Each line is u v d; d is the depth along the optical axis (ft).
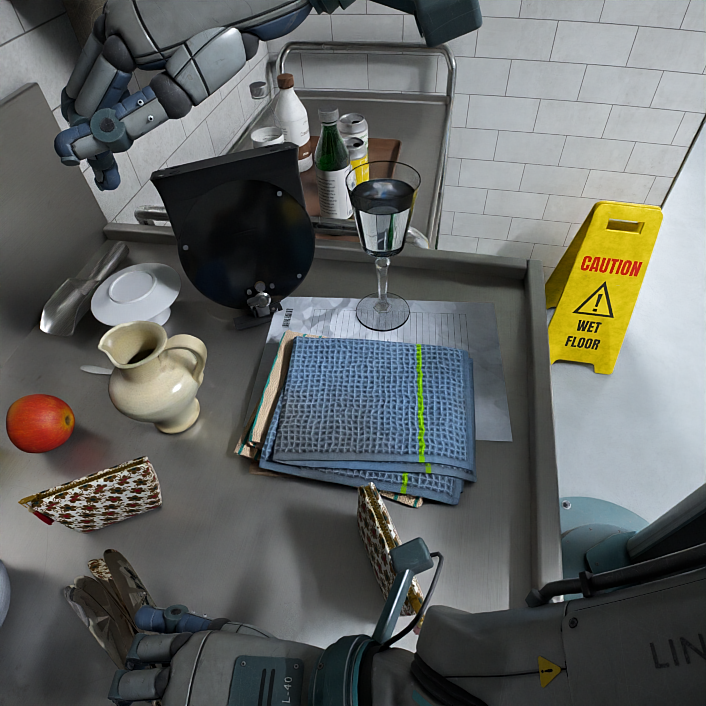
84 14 2.026
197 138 3.351
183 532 1.456
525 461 1.553
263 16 0.702
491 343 1.882
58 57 2.048
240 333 1.991
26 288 2.013
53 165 2.055
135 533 1.459
